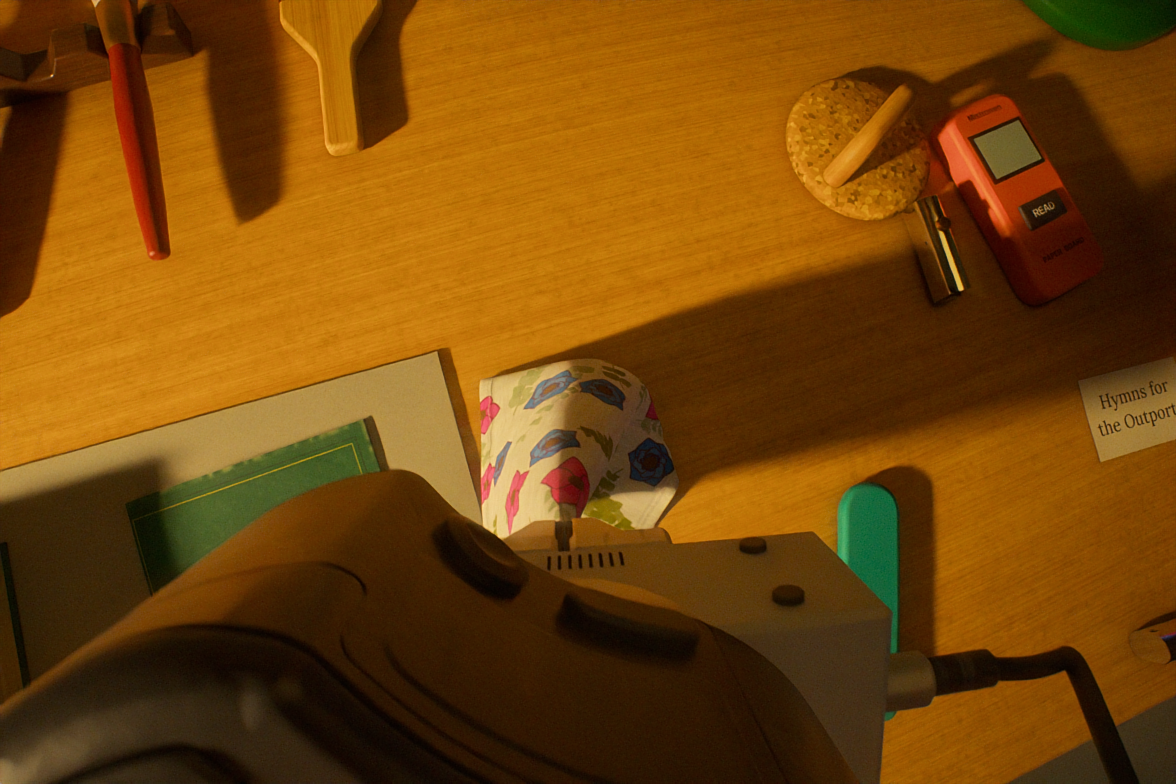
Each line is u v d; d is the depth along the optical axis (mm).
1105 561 406
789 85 448
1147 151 476
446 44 427
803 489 395
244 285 383
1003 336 429
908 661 128
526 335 395
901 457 405
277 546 62
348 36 407
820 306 418
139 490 351
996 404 419
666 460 381
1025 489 410
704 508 386
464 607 67
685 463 390
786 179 433
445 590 67
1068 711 384
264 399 369
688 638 81
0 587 328
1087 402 426
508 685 59
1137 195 467
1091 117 476
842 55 459
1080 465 417
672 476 381
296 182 399
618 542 167
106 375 364
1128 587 404
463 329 392
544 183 415
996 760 374
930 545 396
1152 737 1287
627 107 431
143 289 376
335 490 82
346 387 376
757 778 58
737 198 427
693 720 65
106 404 361
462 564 76
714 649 85
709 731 64
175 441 359
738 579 138
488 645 63
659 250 414
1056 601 397
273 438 366
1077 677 126
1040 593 397
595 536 172
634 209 418
